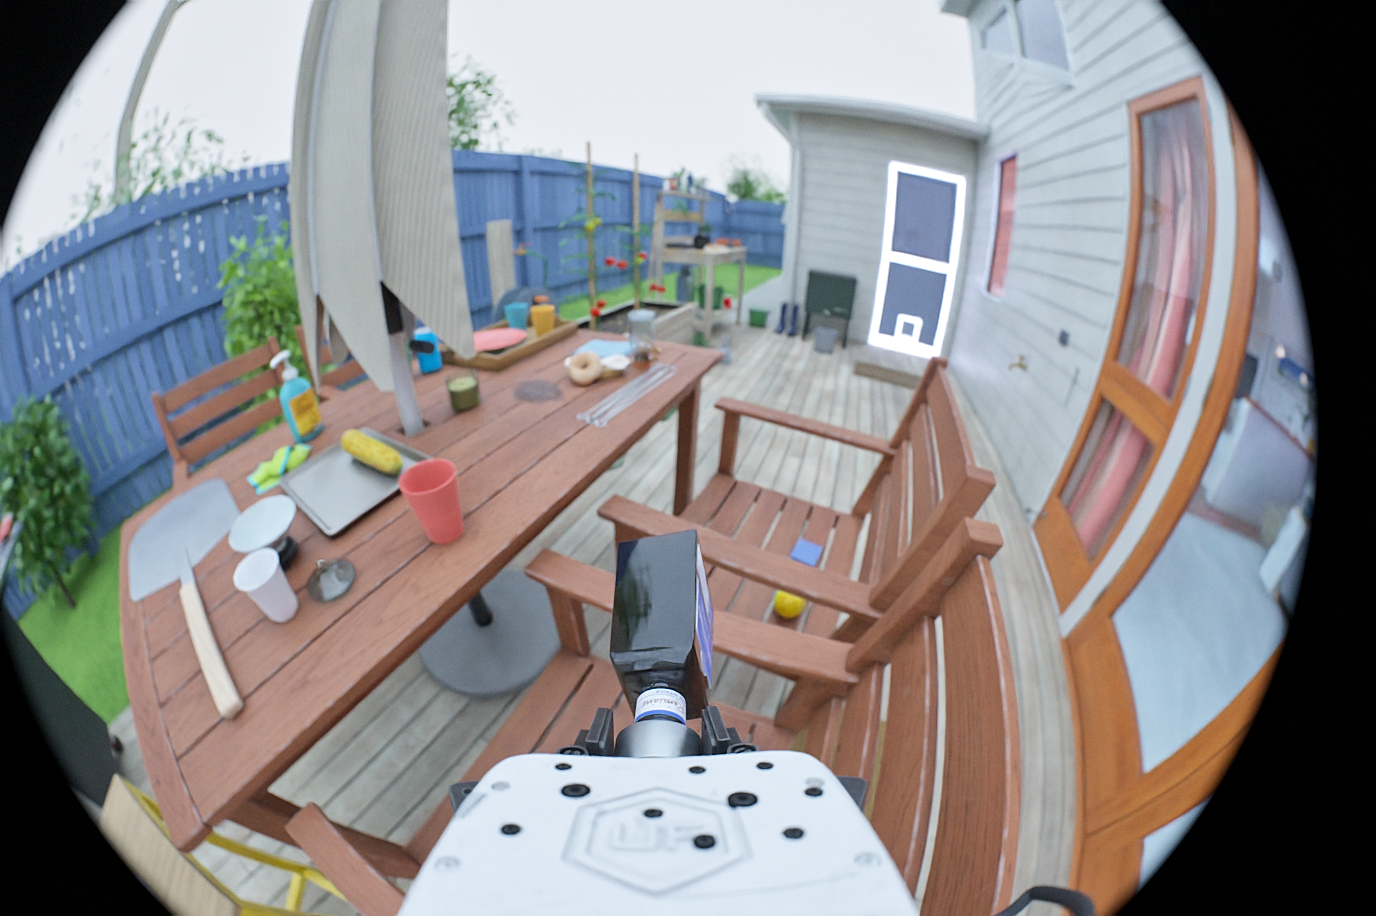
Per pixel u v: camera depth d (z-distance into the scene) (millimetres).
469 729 850
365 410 856
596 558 1457
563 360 1116
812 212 3662
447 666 963
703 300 3982
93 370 840
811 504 1035
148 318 1174
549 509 576
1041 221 1466
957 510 375
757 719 558
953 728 191
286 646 314
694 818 66
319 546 464
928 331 3676
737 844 54
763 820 62
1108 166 685
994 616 218
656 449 2118
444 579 443
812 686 479
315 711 259
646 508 695
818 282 3588
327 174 423
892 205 3226
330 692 283
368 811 567
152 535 386
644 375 1013
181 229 1227
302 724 241
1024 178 1601
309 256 483
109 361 956
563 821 64
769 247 9762
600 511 691
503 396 908
